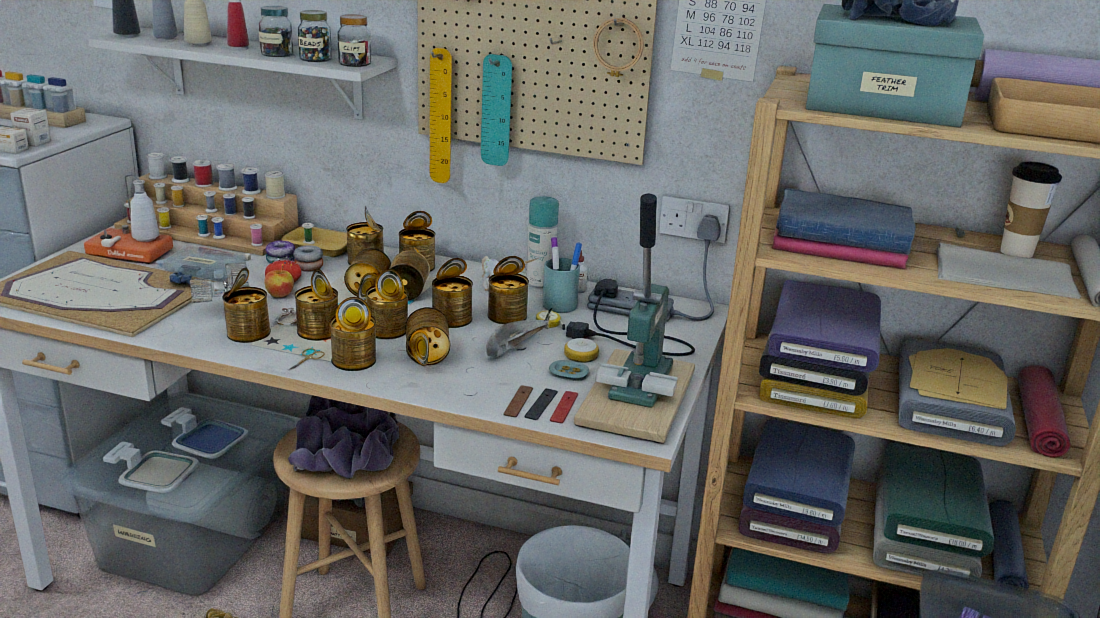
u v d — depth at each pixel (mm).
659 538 2580
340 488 2077
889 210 1933
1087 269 1806
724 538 2113
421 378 1901
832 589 2178
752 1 2014
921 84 1678
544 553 2237
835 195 1999
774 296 2244
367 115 2373
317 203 2511
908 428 1917
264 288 2224
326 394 1868
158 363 2027
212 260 2266
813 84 1727
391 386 1869
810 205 1932
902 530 1992
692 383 1935
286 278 2162
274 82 2413
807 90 1881
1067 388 2067
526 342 2054
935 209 2066
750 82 2078
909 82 1682
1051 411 1899
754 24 2030
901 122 1699
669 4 2066
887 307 2176
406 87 2315
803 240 1875
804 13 1995
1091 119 1622
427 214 2330
